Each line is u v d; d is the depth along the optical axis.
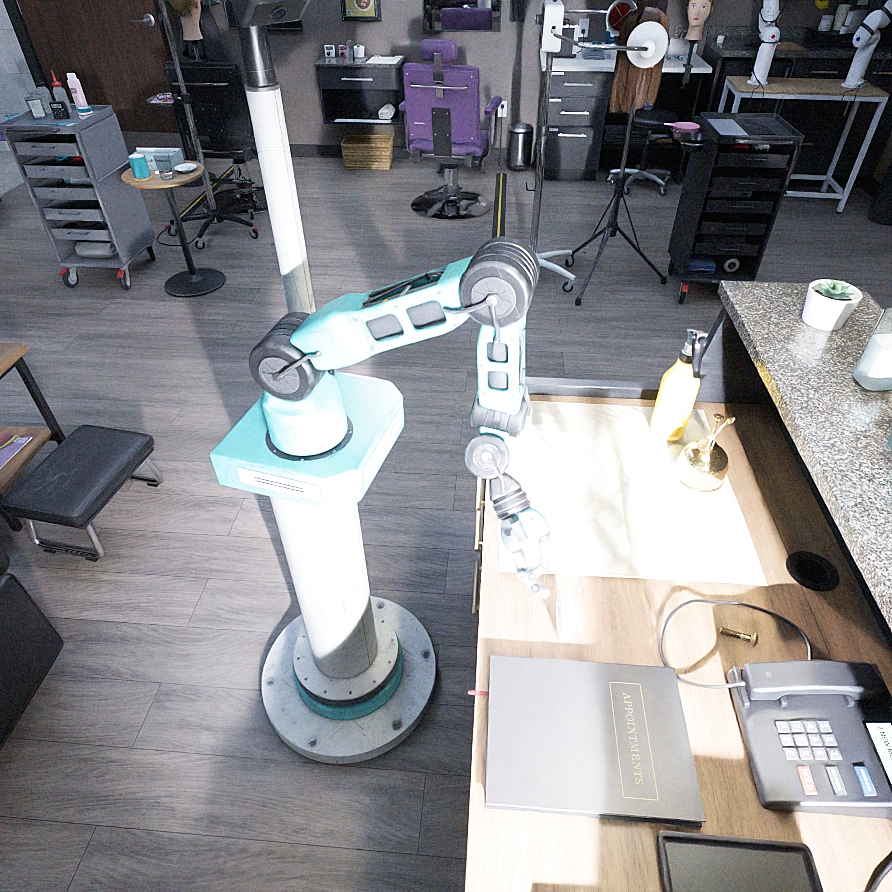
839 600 1.061
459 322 0.891
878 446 0.922
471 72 3.632
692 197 3.187
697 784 0.822
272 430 1.106
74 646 1.843
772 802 0.802
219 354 3.029
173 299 3.449
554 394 1.502
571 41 2.506
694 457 1.233
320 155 5.346
